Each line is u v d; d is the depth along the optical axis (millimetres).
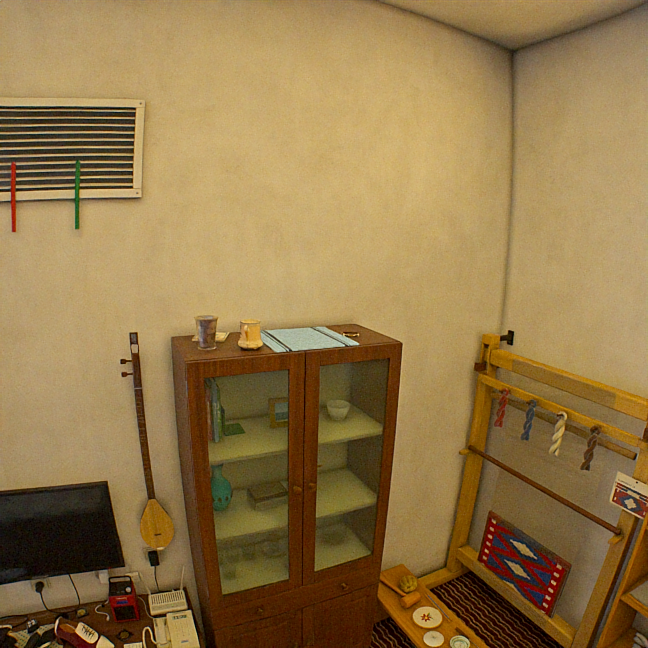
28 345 1446
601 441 1710
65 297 1480
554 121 1993
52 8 1238
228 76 1571
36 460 1522
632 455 1575
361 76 1807
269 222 1769
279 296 1851
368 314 2058
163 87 1477
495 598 2417
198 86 1532
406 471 2369
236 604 1612
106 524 1587
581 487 1816
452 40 1970
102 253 1511
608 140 1739
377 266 2029
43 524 1470
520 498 2362
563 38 1843
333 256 1922
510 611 2293
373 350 1646
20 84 1252
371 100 1851
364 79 1816
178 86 1500
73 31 1286
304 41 1665
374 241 1997
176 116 1523
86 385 1570
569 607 1990
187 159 1577
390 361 1690
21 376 1451
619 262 1774
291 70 1671
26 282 1405
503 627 2173
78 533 1540
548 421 1981
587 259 1931
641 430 1697
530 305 2274
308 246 1863
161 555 1826
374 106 1863
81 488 1521
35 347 1459
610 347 1846
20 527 1429
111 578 1635
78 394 1561
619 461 1795
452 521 2652
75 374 1544
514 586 2144
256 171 1702
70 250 1457
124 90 1418
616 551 1592
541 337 2219
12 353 1423
